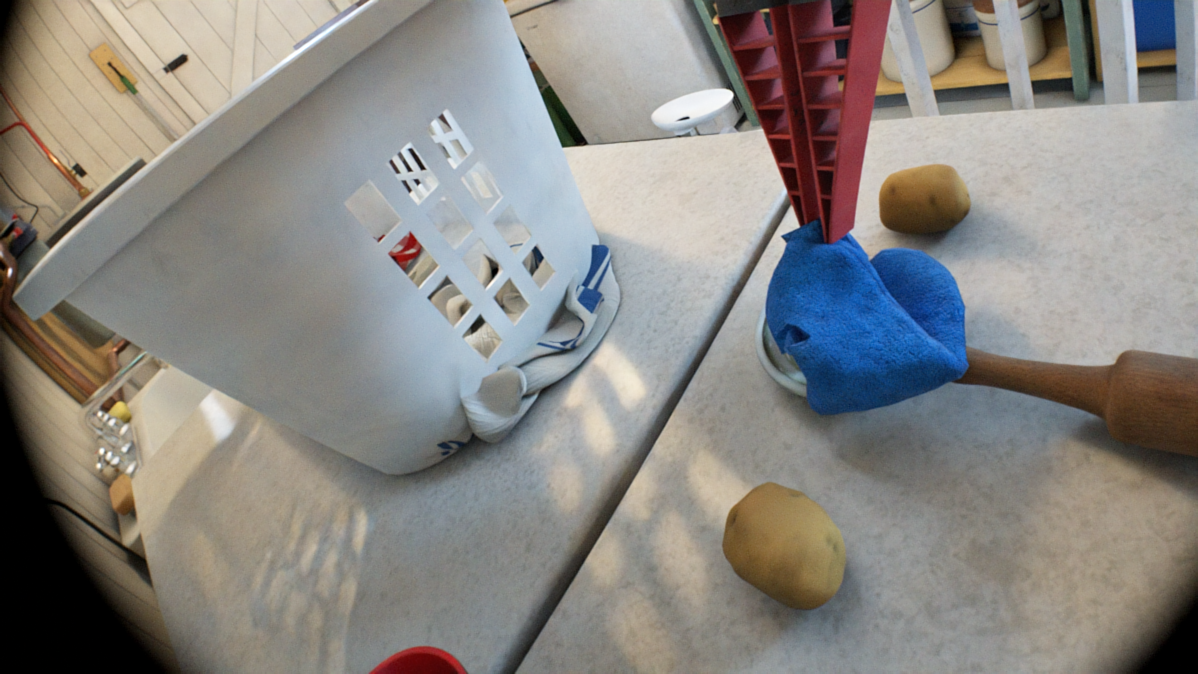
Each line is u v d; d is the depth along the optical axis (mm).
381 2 306
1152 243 276
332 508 429
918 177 340
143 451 847
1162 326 244
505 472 377
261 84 262
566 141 3134
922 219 339
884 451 271
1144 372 201
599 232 553
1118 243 287
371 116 325
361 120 321
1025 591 199
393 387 357
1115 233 292
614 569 289
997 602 201
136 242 243
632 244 510
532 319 443
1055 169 345
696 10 2286
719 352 368
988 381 250
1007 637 190
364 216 796
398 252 712
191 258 260
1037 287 294
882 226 383
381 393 354
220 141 248
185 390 1130
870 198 409
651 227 516
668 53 2334
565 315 469
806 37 253
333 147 309
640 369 390
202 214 259
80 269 219
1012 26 1247
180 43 2480
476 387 405
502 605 301
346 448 379
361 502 419
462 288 388
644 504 311
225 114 250
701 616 251
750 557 225
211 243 265
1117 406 204
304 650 332
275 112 267
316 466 482
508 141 409
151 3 2377
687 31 2249
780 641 228
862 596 227
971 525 227
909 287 298
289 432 547
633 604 270
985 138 397
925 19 1828
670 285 442
